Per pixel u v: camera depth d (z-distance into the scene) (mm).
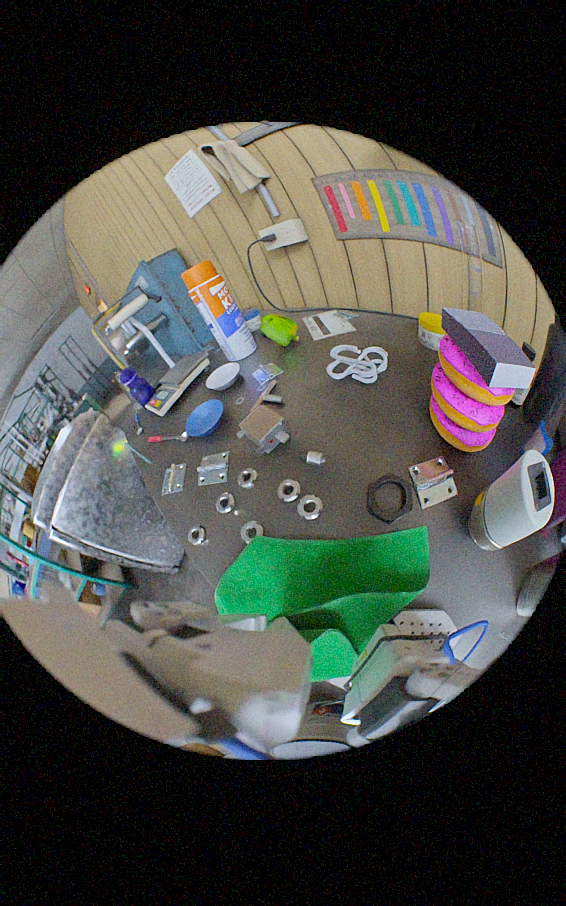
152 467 349
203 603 880
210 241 463
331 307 473
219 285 315
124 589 950
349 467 212
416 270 235
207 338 826
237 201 275
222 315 359
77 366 4671
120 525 734
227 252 489
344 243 294
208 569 199
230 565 177
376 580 132
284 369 362
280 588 159
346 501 192
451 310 108
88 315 4110
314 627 111
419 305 304
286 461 248
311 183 158
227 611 142
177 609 52
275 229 313
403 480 169
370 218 186
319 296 485
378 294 362
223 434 321
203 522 240
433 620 74
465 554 101
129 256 695
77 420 586
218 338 410
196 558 213
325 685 389
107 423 725
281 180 171
